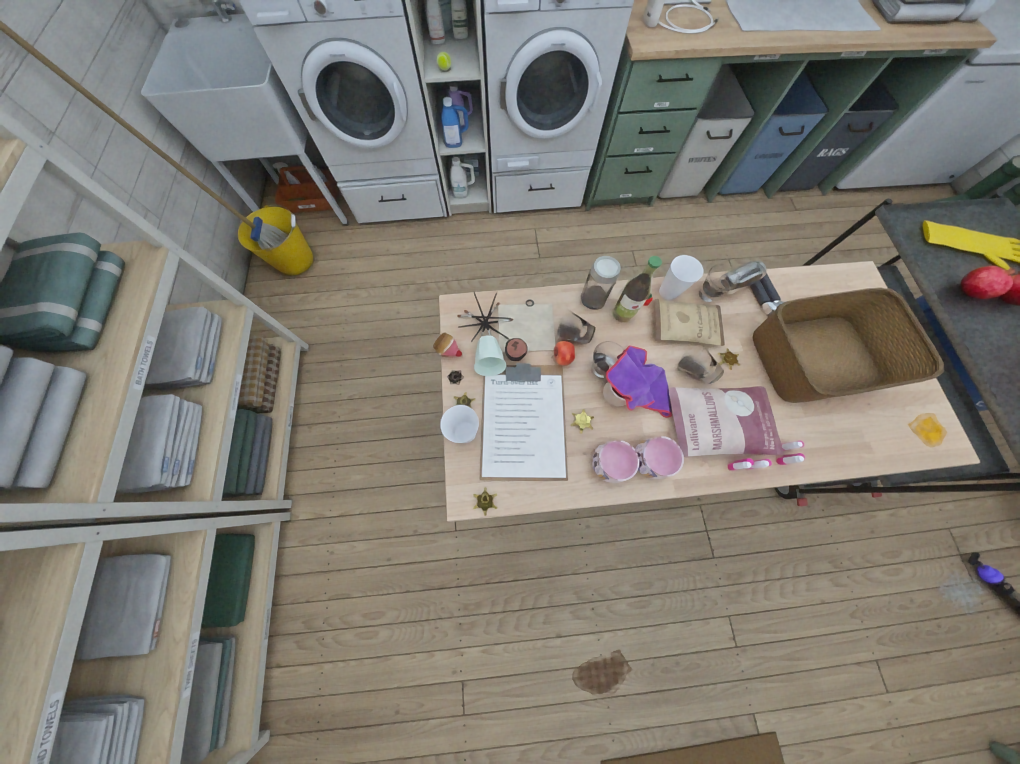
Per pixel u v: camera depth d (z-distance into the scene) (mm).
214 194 1684
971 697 1424
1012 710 1407
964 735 1381
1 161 753
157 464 1126
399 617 1533
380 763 1361
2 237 739
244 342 1470
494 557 1616
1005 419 875
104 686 1035
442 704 1427
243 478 1470
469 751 1375
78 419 937
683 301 1052
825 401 944
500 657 1483
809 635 1507
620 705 1425
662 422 925
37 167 810
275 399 1743
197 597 1136
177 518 1549
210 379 1366
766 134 1944
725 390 908
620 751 1374
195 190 1808
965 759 1354
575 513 1682
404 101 1583
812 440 908
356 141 1721
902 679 1449
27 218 1111
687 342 1005
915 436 911
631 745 1381
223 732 1270
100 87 1366
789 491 1625
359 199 2076
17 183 771
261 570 1481
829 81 1871
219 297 1915
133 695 1028
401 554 1620
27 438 832
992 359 955
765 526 1660
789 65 1650
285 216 2021
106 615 1068
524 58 1440
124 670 1050
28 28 1141
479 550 1626
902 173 2259
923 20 1521
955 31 1520
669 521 1669
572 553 1622
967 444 903
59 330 910
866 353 986
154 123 1597
